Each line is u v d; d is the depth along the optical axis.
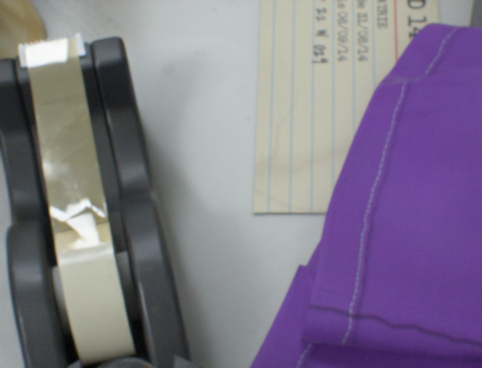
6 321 0.532
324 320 0.488
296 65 0.586
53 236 0.530
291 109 0.575
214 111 0.577
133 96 0.540
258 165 0.561
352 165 0.547
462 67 0.554
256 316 0.527
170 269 0.475
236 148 0.567
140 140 0.540
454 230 0.515
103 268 0.470
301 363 0.493
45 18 0.607
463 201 0.520
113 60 0.529
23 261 0.479
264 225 0.548
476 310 0.488
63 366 0.470
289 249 0.541
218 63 0.590
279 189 0.554
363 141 0.553
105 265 0.470
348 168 0.547
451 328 0.485
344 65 0.585
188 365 0.397
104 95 0.537
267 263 0.539
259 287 0.534
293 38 0.594
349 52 0.588
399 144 0.544
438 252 0.511
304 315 0.500
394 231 0.520
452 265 0.506
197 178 0.561
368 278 0.500
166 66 0.590
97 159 0.537
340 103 0.575
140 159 0.537
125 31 0.601
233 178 0.560
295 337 0.499
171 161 0.565
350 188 0.539
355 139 0.555
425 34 0.569
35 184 0.534
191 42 0.596
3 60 0.534
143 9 0.607
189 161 0.565
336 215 0.527
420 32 0.571
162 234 0.483
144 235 0.482
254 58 0.590
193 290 0.534
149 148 0.569
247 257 0.541
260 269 0.538
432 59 0.563
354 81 0.581
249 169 0.561
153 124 0.575
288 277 0.535
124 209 0.496
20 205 0.528
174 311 0.472
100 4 0.610
